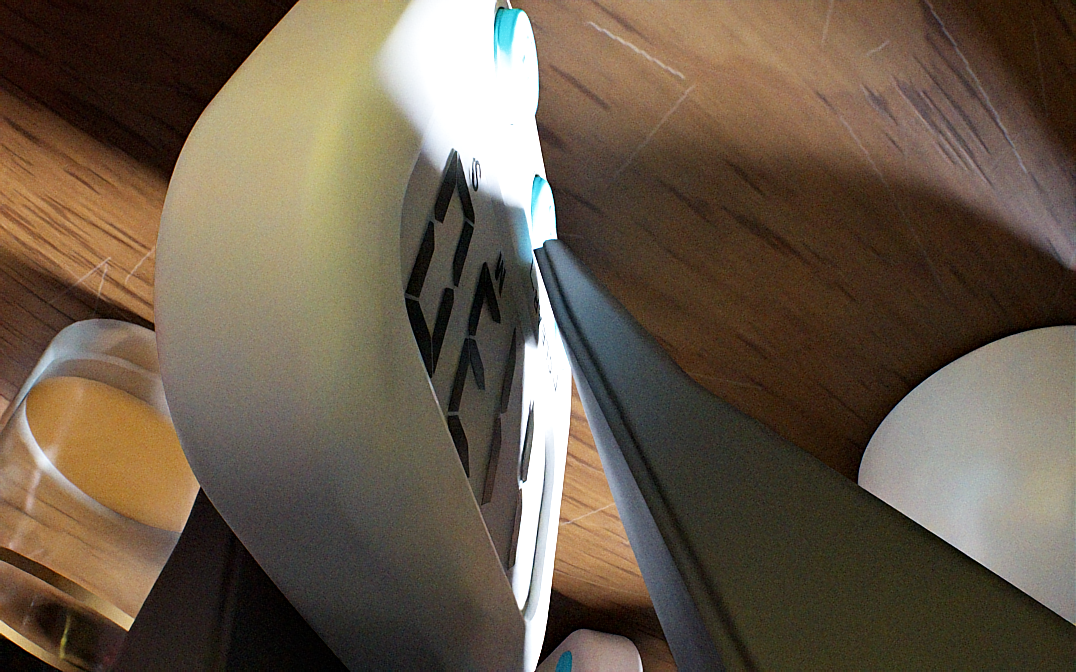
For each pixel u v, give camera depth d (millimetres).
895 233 101
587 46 88
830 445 132
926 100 87
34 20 85
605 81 91
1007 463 99
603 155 98
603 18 85
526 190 84
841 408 125
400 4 53
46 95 94
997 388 106
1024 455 98
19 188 106
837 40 84
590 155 98
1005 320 109
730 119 93
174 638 50
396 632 56
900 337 114
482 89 68
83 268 117
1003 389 105
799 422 128
